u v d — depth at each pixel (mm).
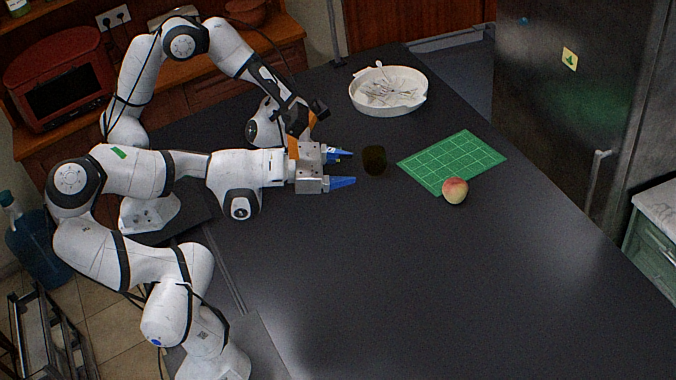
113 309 2731
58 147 2162
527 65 1911
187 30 1346
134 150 1129
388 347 1601
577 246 1807
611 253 1799
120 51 2338
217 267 1722
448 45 2904
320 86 2204
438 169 1956
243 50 1510
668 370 1599
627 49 1491
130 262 1116
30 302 2202
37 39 2048
